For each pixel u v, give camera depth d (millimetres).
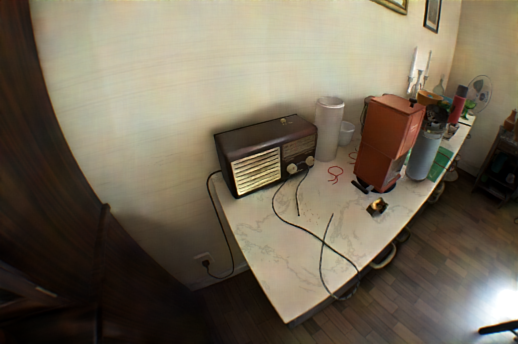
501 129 1297
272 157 452
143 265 393
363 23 702
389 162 440
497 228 1020
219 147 408
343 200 475
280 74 581
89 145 295
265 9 464
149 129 399
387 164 446
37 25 123
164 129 426
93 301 119
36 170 123
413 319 590
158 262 535
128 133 364
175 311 390
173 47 368
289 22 523
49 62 171
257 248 335
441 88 1789
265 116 610
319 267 302
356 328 602
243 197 462
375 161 477
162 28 334
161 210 489
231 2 405
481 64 1486
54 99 202
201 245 650
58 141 203
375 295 777
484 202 1338
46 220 113
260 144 426
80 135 272
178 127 449
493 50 1327
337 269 301
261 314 670
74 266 129
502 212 1163
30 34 109
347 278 282
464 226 1140
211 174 515
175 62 386
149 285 353
